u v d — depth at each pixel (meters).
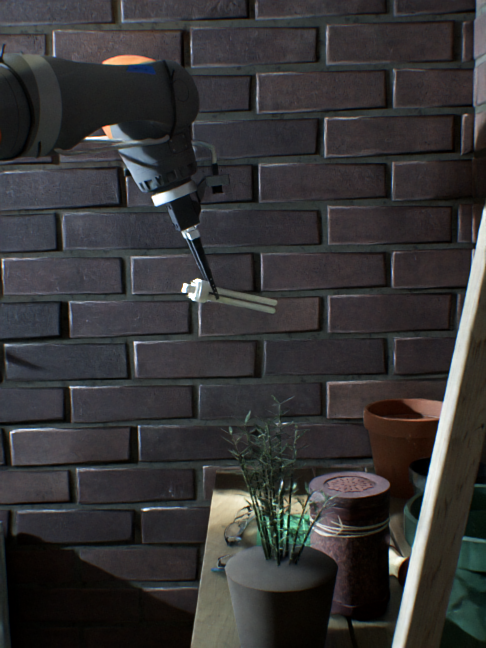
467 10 1.401
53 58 1.149
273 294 1.472
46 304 1.478
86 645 1.565
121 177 1.449
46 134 1.127
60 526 1.533
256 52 1.416
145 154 1.259
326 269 1.463
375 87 1.421
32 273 1.472
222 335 1.484
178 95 1.218
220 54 1.417
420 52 1.412
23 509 1.532
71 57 1.420
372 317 1.472
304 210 1.451
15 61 1.100
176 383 1.497
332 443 1.504
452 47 1.410
